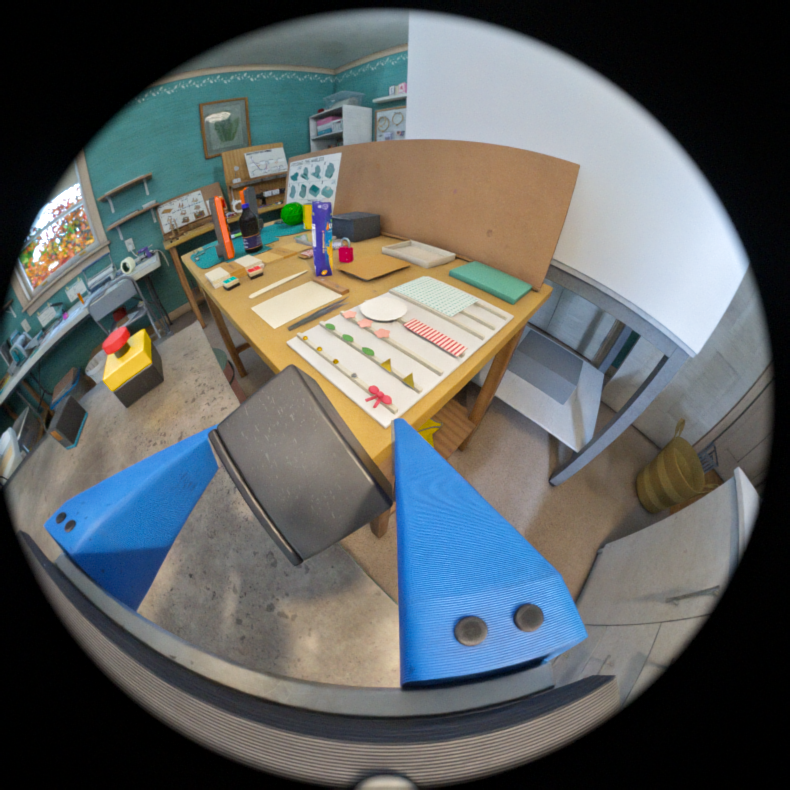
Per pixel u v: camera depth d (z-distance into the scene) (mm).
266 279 509
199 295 1778
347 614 121
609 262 413
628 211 297
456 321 372
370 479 80
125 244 1167
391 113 1328
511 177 402
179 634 90
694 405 768
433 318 388
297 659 98
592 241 416
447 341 337
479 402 887
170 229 1334
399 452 73
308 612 120
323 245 442
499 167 405
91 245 921
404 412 273
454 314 384
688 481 684
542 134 312
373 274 477
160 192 1132
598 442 716
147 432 198
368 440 252
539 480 1024
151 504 51
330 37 531
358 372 307
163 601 103
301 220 883
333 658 101
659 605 248
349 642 109
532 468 1066
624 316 464
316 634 111
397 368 312
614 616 377
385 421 262
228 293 476
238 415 83
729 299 177
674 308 326
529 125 313
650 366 954
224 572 130
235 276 520
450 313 385
